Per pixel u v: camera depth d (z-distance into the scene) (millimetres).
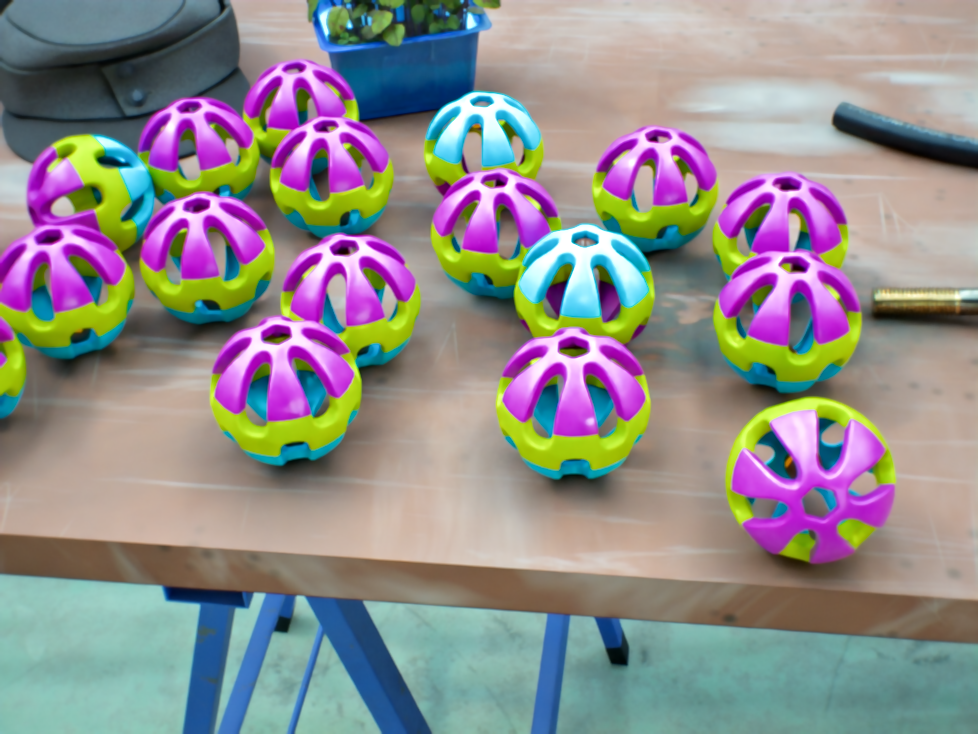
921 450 750
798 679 1656
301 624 1750
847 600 679
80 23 1006
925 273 877
